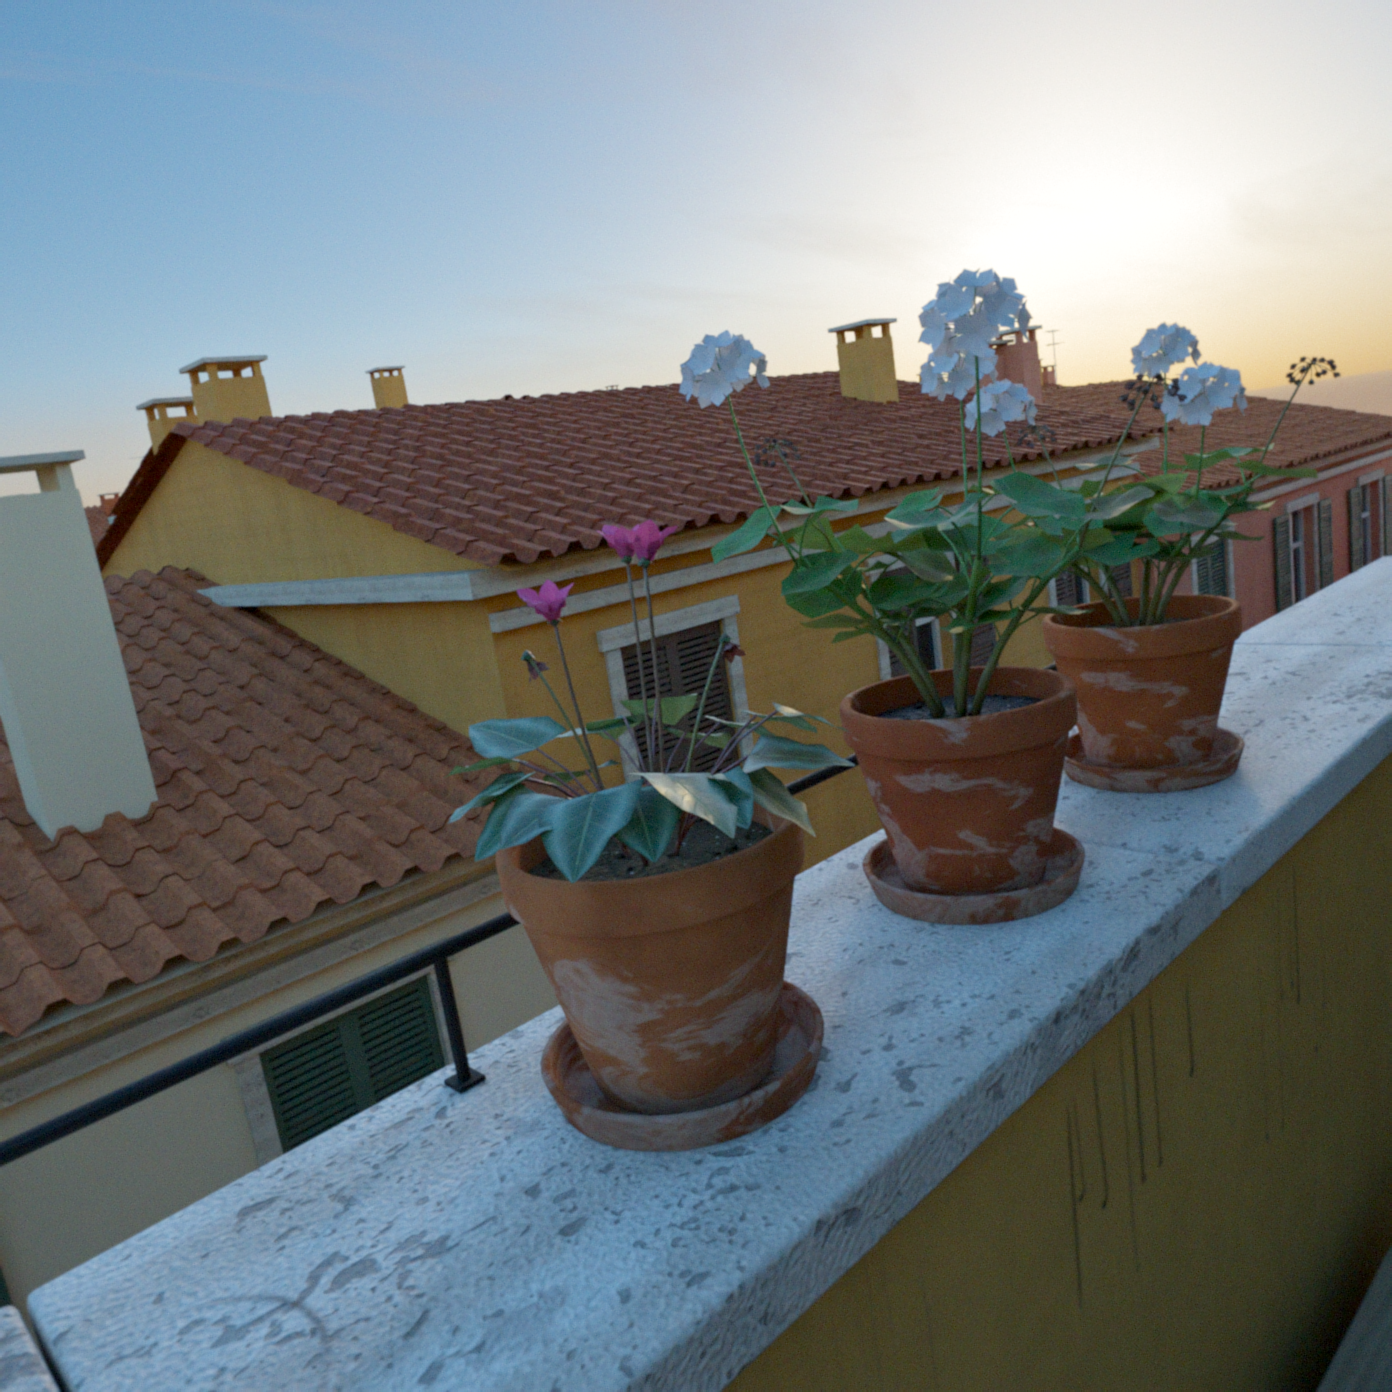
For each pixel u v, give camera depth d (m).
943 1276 0.720
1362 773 1.213
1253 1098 1.097
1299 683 1.462
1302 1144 1.207
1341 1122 1.301
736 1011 0.667
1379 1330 1.128
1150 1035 0.923
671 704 0.810
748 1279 0.553
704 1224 0.594
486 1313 0.553
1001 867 0.908
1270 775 1.138
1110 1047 0.873
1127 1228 0.910
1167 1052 0.949
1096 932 0.856
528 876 0.650
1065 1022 0.767
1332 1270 1.303
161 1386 0.537
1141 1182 0.924
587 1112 0.668
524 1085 0.760
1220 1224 1.051
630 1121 0.653
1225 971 1.031
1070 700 0.888
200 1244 0.641
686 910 0.620
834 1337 0.643
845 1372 0.652
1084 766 1.173
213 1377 0.538
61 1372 0.564
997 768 0.868
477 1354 0.527
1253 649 1.685
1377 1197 1.422
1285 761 1.173
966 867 0.909
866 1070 0.716
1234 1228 1.077
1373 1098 1.388
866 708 1.005
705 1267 0.562
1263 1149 1.123
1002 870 0.909
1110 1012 0.815
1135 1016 0.902
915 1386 0.704
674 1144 0.657
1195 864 0.952
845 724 0.939
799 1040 0.753
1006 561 0.948
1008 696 1.003
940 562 0.969
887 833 0.960
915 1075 0.702
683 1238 0.585
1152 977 0.862
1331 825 1.226
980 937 0.877
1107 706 1.149
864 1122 0.661
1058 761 0.902
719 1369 0.539
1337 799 1.157
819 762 0.664
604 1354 0.516
